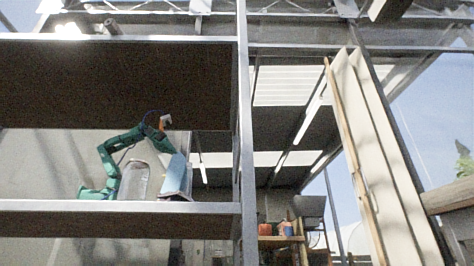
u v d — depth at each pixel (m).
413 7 2.622
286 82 3.659
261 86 3.759
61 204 0.456
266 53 3.163
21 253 1.927
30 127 1.142
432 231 1.284
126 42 0.700
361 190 1.410
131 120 1.082
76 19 2.478
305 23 2.799
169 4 2.532
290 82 3.661
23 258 1.946
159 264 1.415
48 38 0.691
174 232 0.731
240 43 0.643
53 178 2.277
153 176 5.465
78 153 2.661
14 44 0.711
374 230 1.292
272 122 4.722
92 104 0.975
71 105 0.982
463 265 1.045
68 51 0.733
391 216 1.262
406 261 1.156
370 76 1.686
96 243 2.630
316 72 3.528
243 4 0.732
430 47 2.027
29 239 2.005
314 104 3.701
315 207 2.613
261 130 4.966
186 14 2.211
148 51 0.733
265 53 3.163
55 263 1.459
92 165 2.945
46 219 0.544
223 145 5.541
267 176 7.503
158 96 0.928
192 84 0.866
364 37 2.961
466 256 1.051
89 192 0.694
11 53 0.742
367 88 1.685
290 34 2.923
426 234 1.185
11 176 1.814
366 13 2.703
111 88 0.886
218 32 2.868
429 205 1.197
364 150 1.509
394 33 2.955
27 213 0.481
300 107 4.266
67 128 1.147
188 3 2.535
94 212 0.457
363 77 1.737
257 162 6.426
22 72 0.815
